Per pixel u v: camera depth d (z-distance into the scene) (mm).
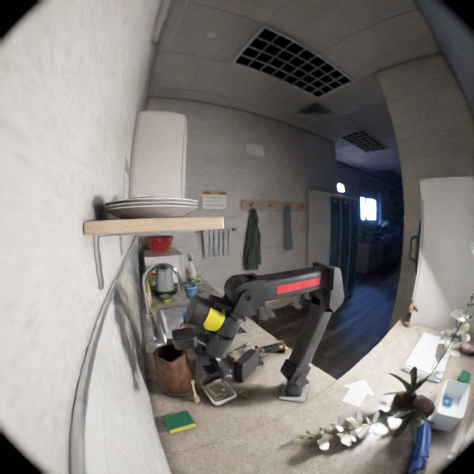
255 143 2547
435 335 556
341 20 662
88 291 216
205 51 1201
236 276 416
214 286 2412
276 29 924
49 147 99
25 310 64
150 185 1018
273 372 622
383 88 1173
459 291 524
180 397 476
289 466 212
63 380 78
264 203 2646
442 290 625
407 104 1019
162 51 1101
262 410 434
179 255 1703
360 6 440
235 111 2368
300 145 2939
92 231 224
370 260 4573
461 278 523
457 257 556
